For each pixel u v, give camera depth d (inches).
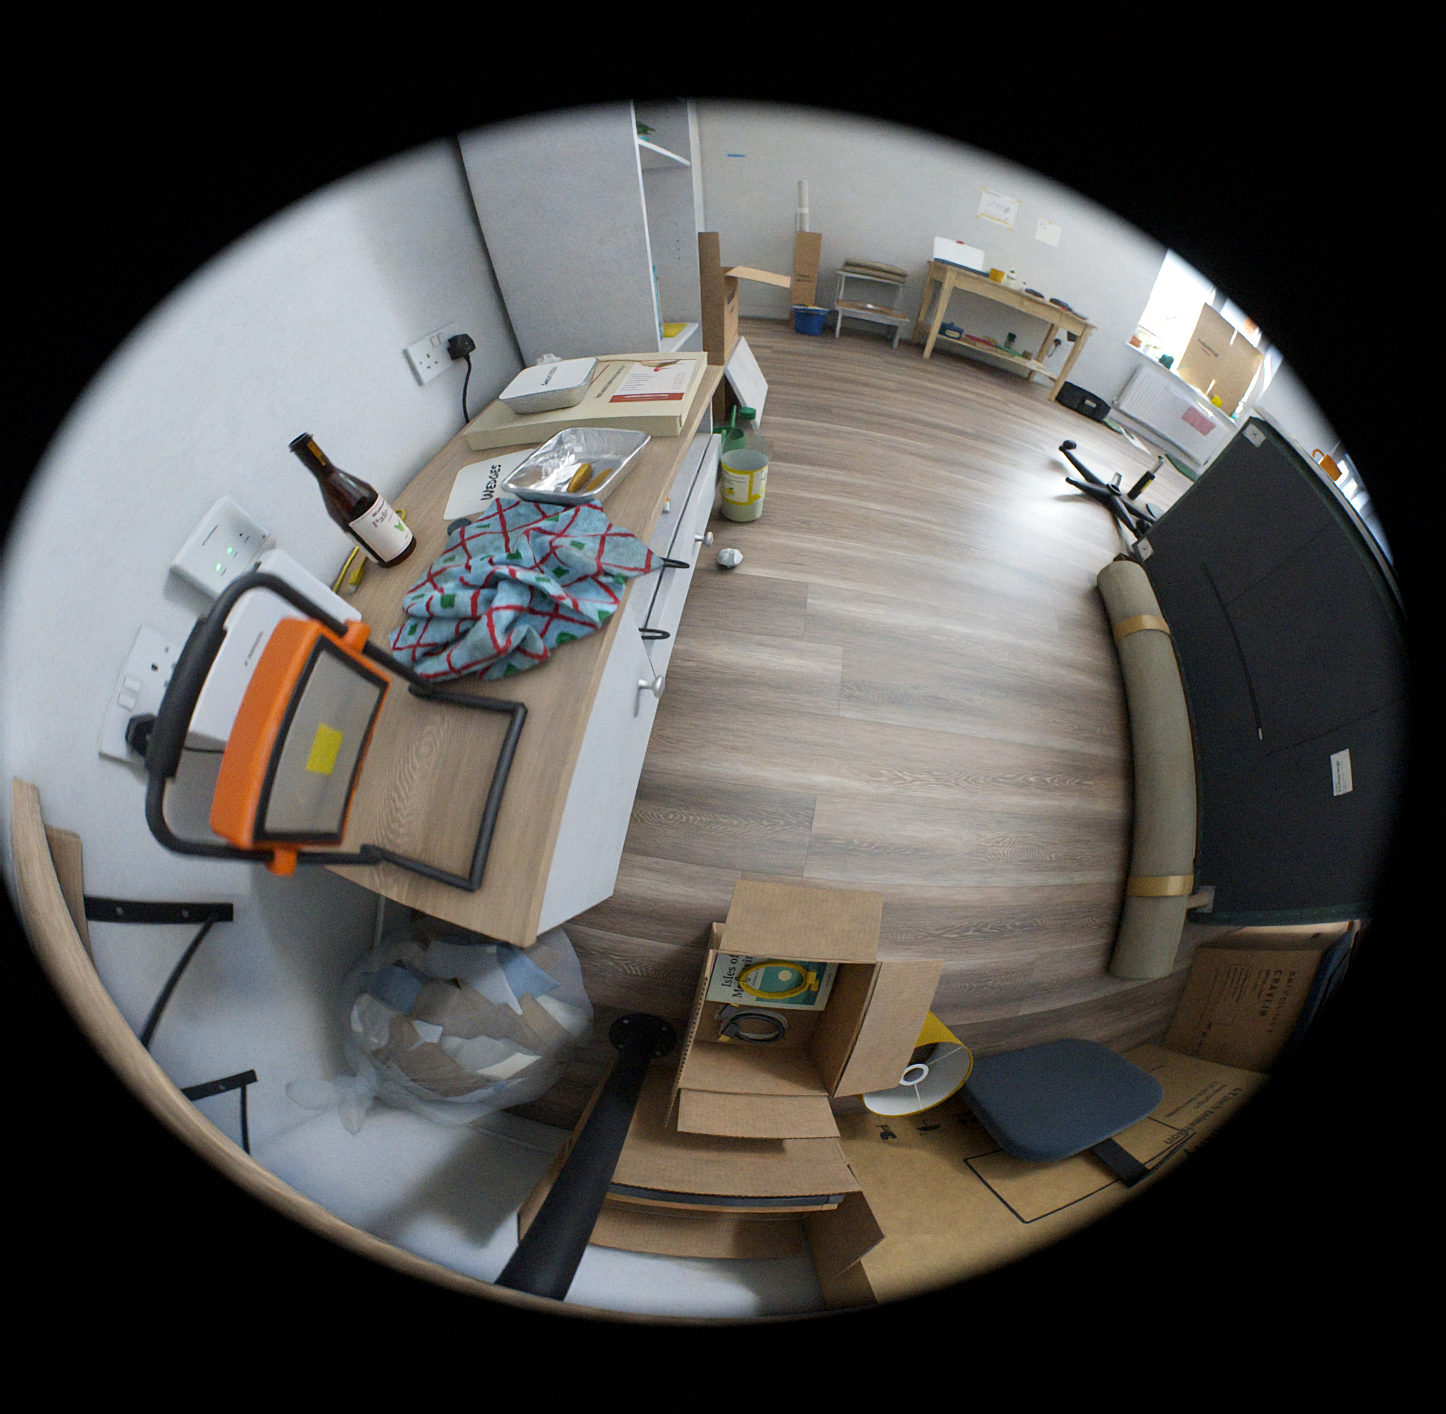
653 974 24.97
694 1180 8.88
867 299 55.09
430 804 12.81
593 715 15.29
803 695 31.66
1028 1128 9.33
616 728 18.73
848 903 20.28
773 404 47.04
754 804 29.02
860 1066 15.92
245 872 12.72
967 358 62.42
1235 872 16.44
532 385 17.09
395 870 11.99
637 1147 11.80
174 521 6.85
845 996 20.25
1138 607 28.28
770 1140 13.12
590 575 14.32
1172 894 18.16
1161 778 23.11
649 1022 23.41
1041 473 42.94
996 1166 8.03
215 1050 5.71
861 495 39.40
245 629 9.31
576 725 13.63
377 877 11.88
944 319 53.92
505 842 12.35
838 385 50.16
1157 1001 18.14
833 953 18.84
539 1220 3.84
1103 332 33.38
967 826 27.61
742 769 29.91
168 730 3.94
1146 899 20.13
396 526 15.23
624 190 7.27
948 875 26.44
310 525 14.41
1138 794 25.53
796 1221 7.78
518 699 14.03
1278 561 12.43
